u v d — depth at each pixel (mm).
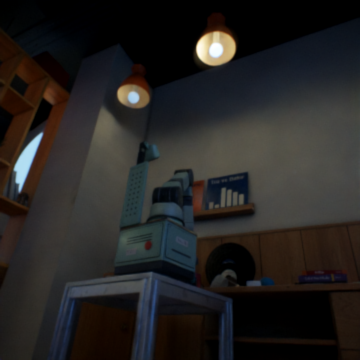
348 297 1169
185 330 1382
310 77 2354
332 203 1807
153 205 1237
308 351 1476
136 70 2309
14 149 2144
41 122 3975
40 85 2497
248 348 1596
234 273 1673
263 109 2405
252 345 1595
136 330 794
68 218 1855
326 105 2164
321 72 2331
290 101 2325
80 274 1842
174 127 2768
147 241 1097
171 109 2916
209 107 2693
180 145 2619
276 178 2053
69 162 2147
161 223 1105
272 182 2052
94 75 2633
